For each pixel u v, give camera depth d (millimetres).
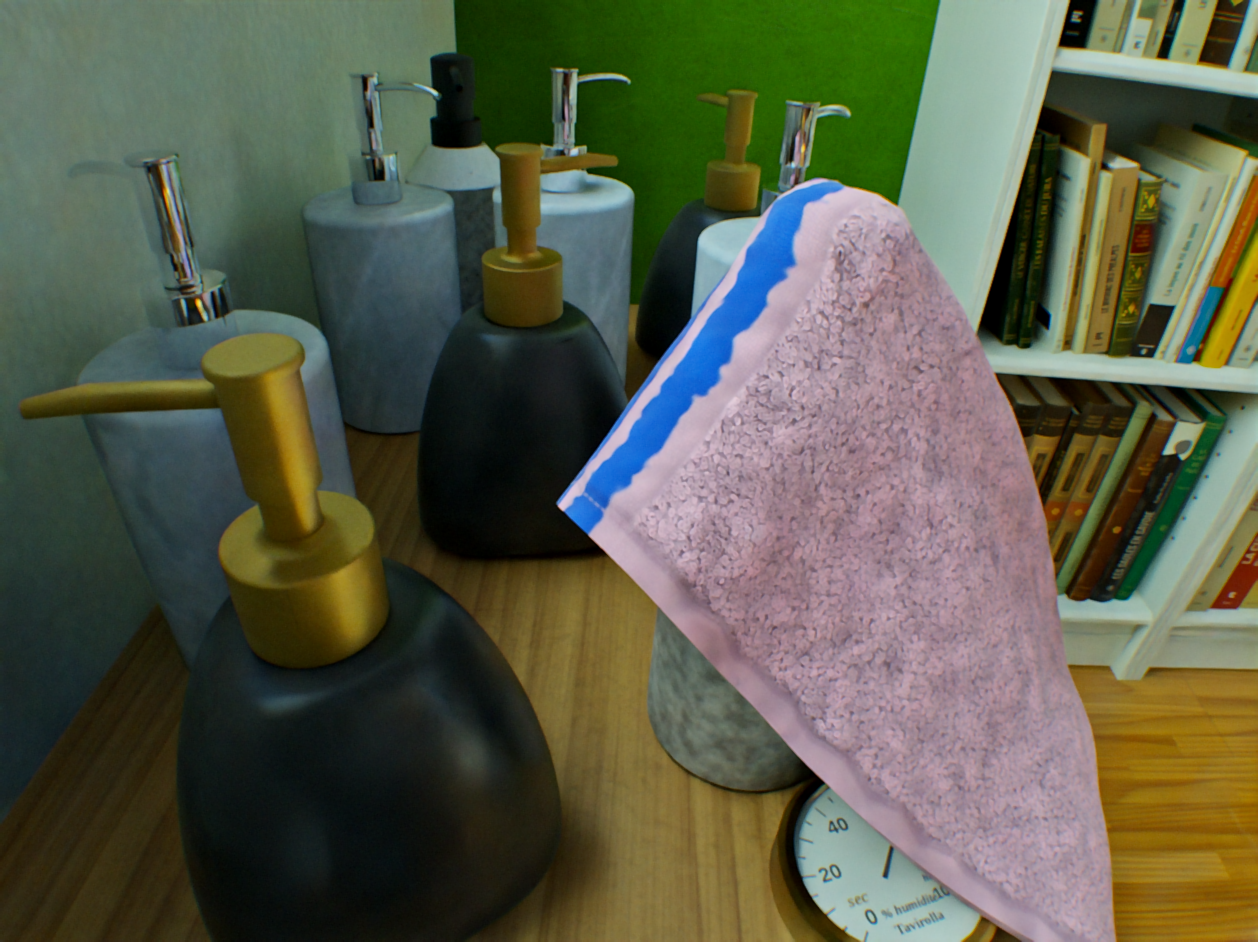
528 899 237
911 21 825
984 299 721
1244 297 725
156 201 220
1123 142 871
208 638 181
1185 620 952
